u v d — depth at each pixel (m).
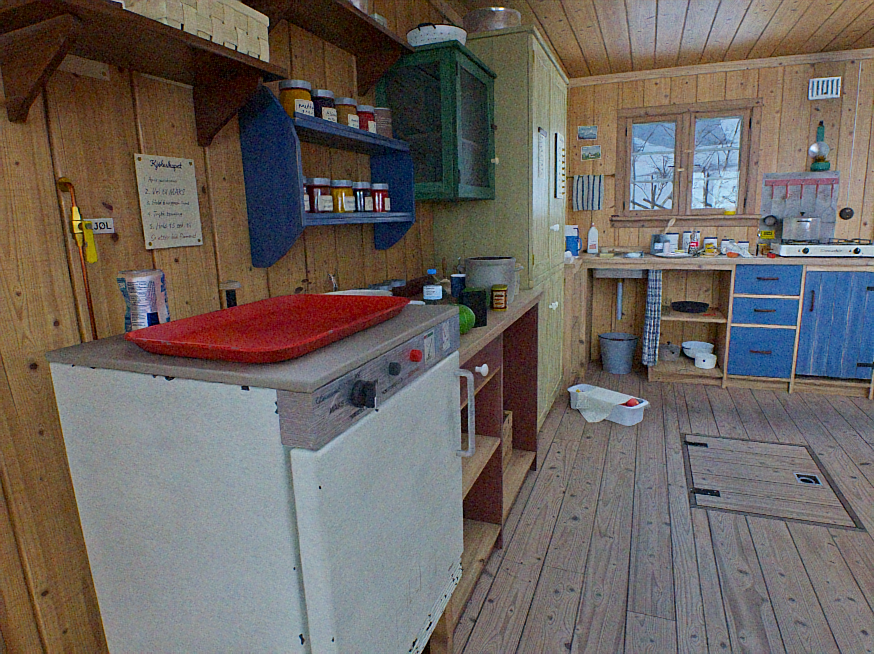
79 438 0.793
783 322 3.266
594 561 1.791
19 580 0.853
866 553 1.754
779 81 3.445
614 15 2.663
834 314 3.152
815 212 3.514
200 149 1.177
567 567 1.766
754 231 3.681
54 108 0.871
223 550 0.717
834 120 3.373
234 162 1.273
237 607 0.731
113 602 0.852
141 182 1.031
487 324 1.617
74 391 0.774
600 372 3.926
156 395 0.705
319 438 0.623
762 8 2.578
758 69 3.478
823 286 3.145
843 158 3.397
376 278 1.982
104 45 0.849
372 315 0.845
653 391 3.472
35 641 0.878
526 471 2.247
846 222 3.462
